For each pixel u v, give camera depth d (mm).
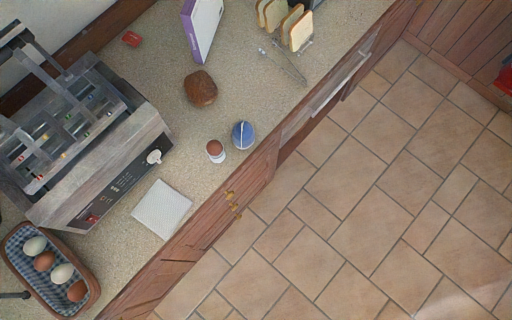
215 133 1023
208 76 1031
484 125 2010
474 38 1816
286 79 1071
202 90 1006
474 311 1745
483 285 1778
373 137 1984
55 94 767
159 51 1093
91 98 765
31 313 890
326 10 1138
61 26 953
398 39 1978
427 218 1866
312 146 1967
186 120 1033
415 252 1818
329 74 1077
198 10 919
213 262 1797
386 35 1553
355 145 1971
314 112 1220
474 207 1883
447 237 1840
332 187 1906
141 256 929
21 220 952
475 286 1776
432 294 1765
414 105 2039
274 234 1837
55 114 778
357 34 1115
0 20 819
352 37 1112
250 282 1772
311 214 1866
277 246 1821
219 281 1774
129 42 1083
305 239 1831
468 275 1790
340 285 1772
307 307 1743
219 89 1060
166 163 997
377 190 1903
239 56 1091
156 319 1723
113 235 943
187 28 926
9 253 873
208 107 1044
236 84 1065
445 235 1842
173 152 1006
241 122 946
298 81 1053
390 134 1990
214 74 1073
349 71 1425
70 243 937
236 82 1067
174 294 1754
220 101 1050
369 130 1995
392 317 1734
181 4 1139
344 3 1146
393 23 1489
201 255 1655
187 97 1052
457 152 1965
